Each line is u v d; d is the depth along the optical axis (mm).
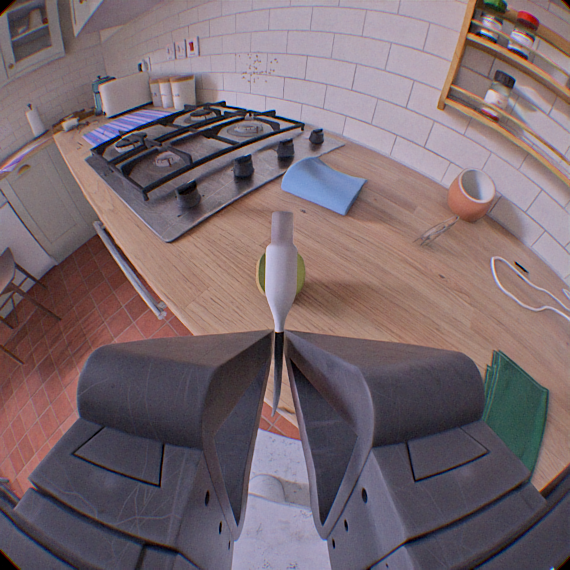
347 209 356
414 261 306
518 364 216
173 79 614
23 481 429
